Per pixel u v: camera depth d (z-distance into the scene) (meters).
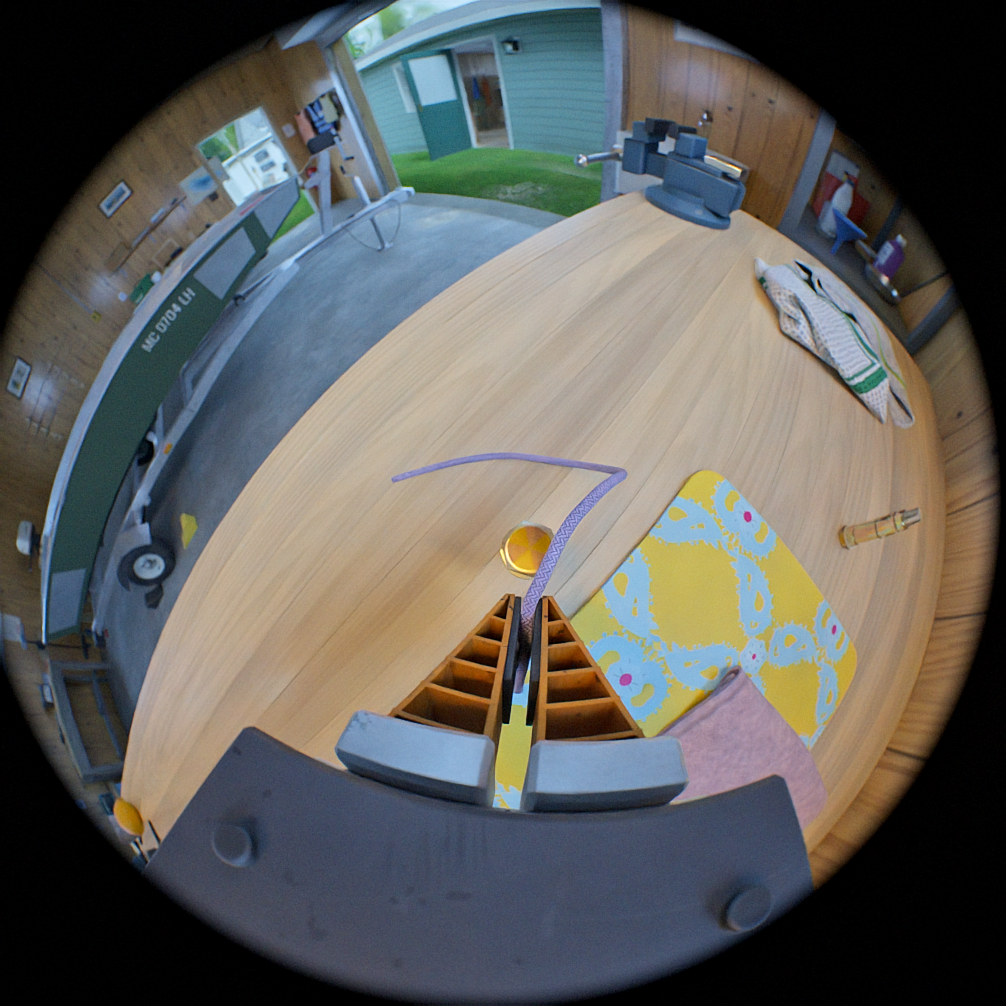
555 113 1.752
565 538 0.086
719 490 0.163
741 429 0.175
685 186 0.230
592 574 0.166
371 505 0.199
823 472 0.152
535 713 0.061
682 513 0.163
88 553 0.798
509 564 0.096
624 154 0.241
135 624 1.262
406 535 0.189
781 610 0.132
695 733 0.116
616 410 0.193
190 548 1.322
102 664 1.109
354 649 0.172
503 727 0.144
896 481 0.126
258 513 0.214
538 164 2.223
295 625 0.182
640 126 0.177
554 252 0.255
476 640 0.073
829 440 0.157
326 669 0.170
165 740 0.157
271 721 0.161
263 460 1.380
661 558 0.158
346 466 0.211
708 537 0.156
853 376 0.145
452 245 1.709
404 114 2.483
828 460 0.154
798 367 0.180
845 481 0.145
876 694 0.079
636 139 0.203
